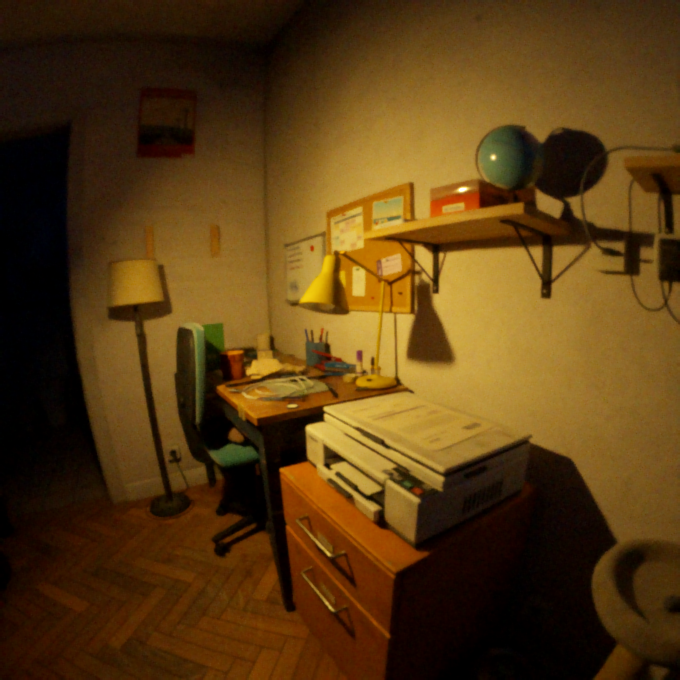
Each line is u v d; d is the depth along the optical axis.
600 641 0.671
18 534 1.407
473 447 0.659
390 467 0.680
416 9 0.698
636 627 0.356
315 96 1.231
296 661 0.952
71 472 2.094
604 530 0.665
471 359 0.921
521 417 0.822
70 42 0.930
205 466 1.950
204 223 1.675
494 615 0.876
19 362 3.049
